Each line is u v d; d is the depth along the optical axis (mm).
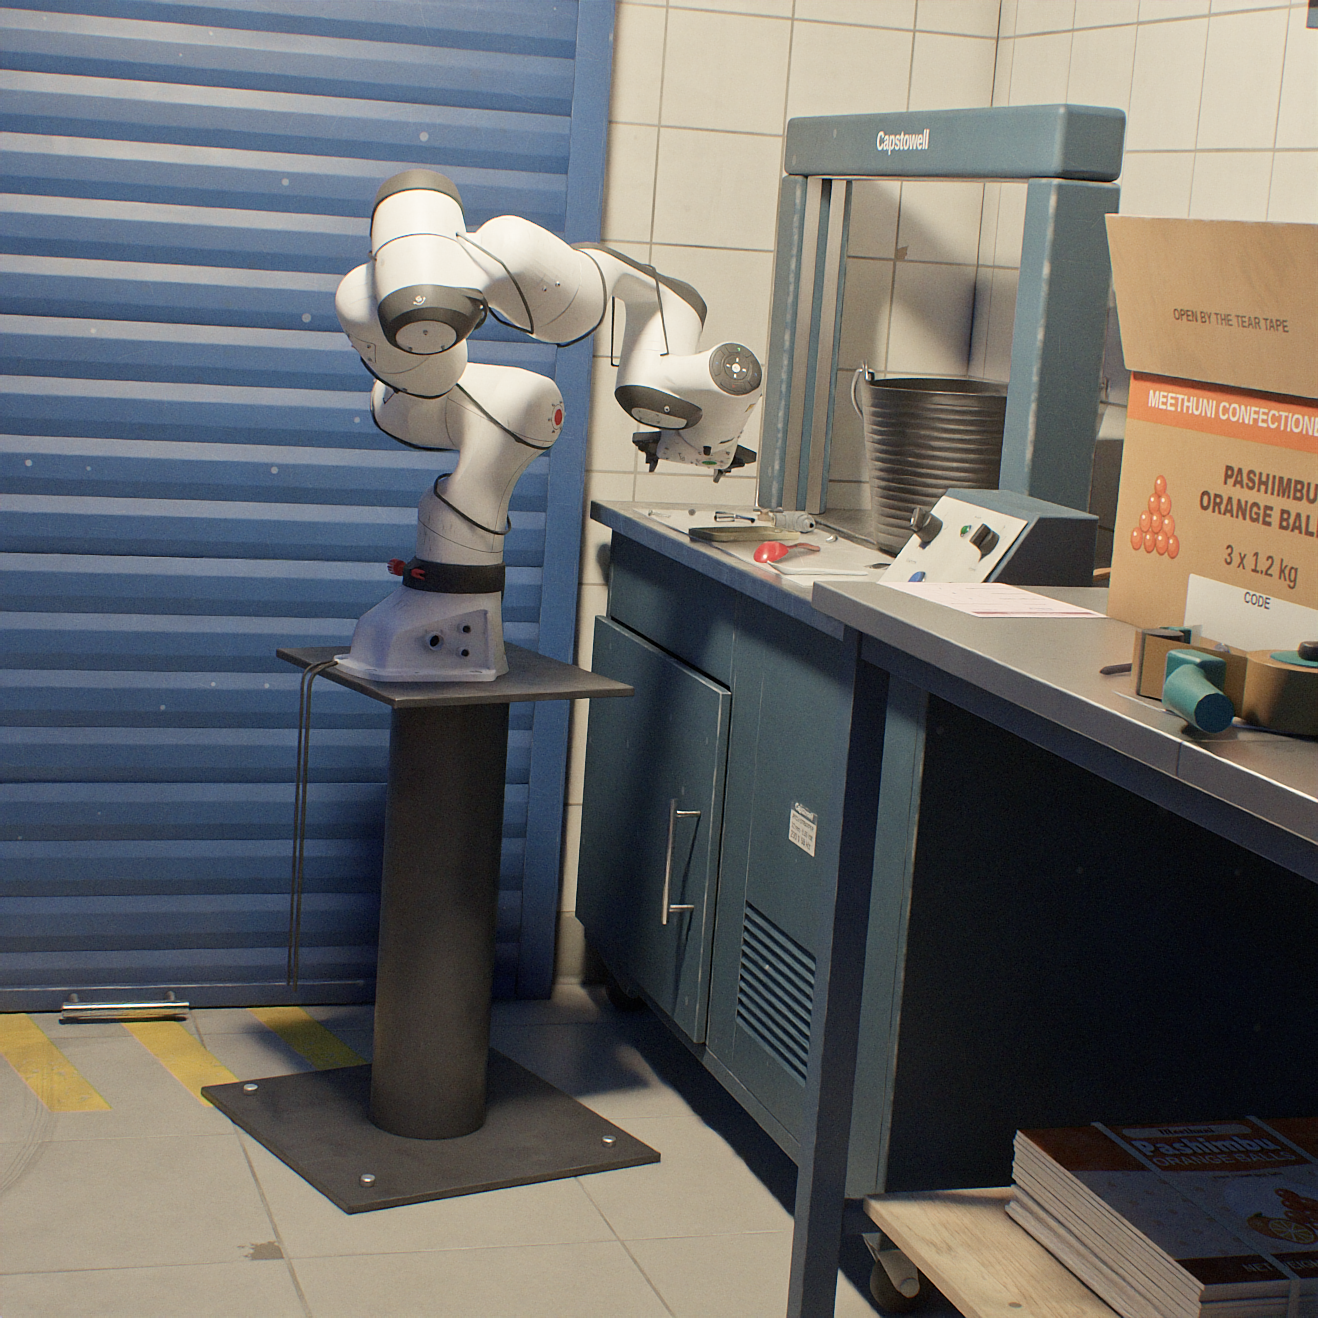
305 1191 3110
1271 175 3181
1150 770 1982
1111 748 1972
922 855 2719
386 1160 3194
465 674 3157
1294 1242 2367
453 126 3683
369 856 3820
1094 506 3619
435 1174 3159
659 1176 3240
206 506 3675
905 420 3326
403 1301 2818
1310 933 2881
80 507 3621
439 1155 3223
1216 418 2293
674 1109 3489
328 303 3677
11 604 3610
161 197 3585
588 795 3849
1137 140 3514
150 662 3682
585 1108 3430
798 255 3743
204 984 3765
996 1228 2601
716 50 3825
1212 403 2299
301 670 3752
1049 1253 2546
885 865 2786
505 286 2872
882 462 3382
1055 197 2928
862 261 3955
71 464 3604
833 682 2943
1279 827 1801
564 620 3830
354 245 3673
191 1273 2852
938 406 3292
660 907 3498
